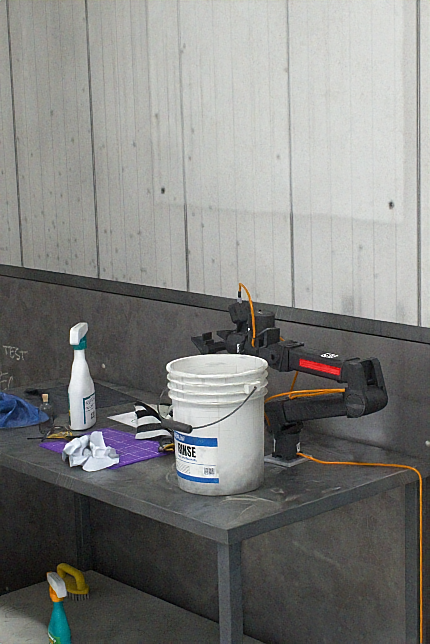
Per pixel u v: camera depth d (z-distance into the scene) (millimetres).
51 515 4351
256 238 3430
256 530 2706
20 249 4264
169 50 3580
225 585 2697
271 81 3308
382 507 3231
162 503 2825
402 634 3242
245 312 3142
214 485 2857
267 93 3324
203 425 2834
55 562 4374
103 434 3381
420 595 3052
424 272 3028
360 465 3054
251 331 3090
